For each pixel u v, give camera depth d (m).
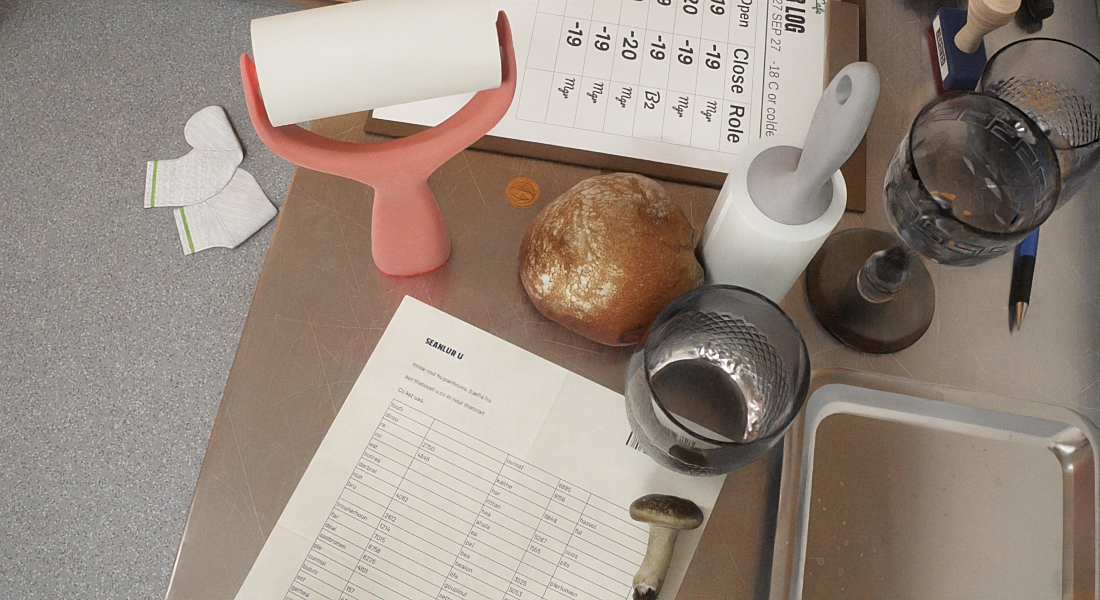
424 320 0.564
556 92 0.621
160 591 1.348
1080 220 0.616
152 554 1.366
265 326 0.557
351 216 0.586
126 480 1.403
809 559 0.524
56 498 1.386
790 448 0.530
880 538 0.531
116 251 1.534
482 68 0.409
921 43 0.660
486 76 0.413
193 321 1.499
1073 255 0.605
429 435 0.539
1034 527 0.537
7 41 1.672
